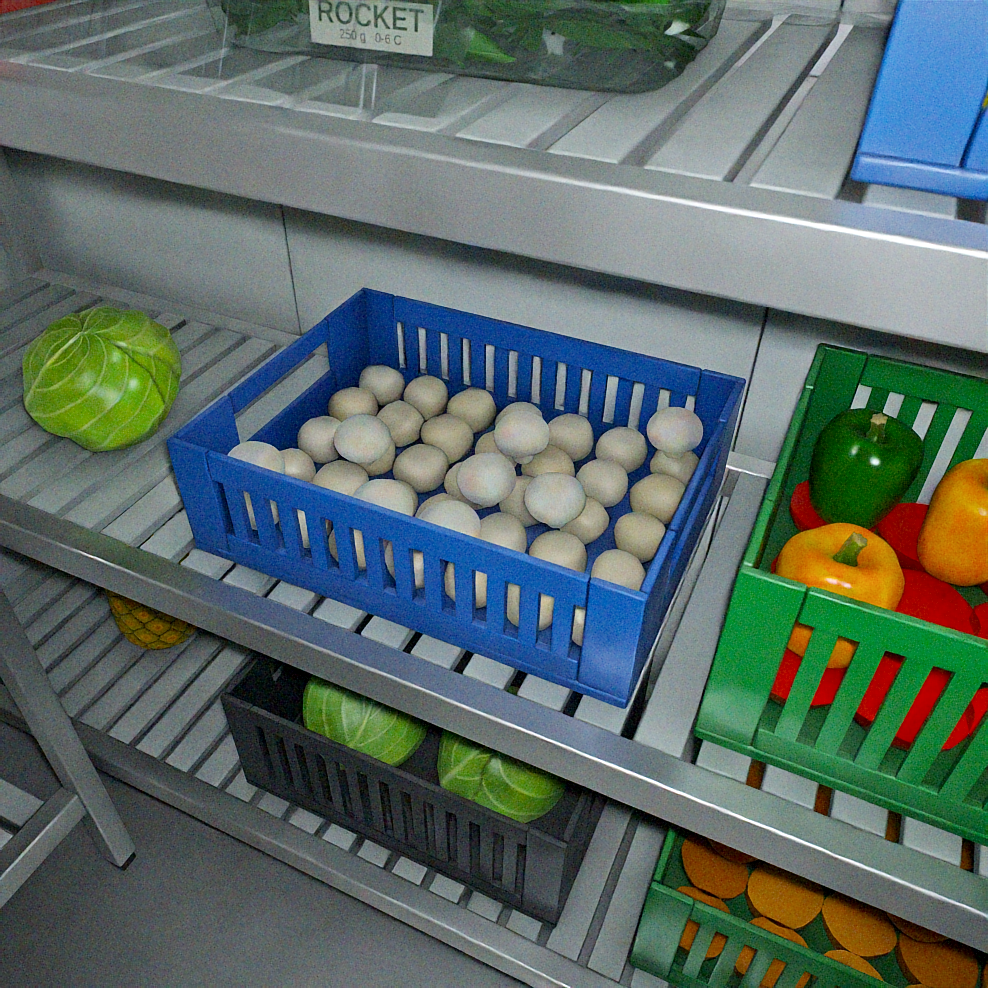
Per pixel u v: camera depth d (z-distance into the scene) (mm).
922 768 543
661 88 463
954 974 828
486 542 599
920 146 342
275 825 992
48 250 1203
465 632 664
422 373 923
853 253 331
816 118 426
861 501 676
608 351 802
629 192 354
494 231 392
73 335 807
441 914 917
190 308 1100
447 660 671
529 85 490
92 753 1063
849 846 559
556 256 386
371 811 993
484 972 1058
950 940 852
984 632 631
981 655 472
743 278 355
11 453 865
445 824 873
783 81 477
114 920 1100
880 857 554
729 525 795
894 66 330
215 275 1092
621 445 801
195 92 452
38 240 1199
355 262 984
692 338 858
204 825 1200
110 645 1196
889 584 551
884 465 654
